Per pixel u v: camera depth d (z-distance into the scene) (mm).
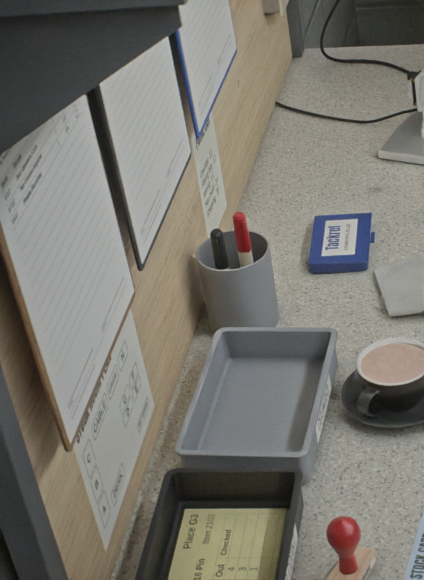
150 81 1386
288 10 2201
